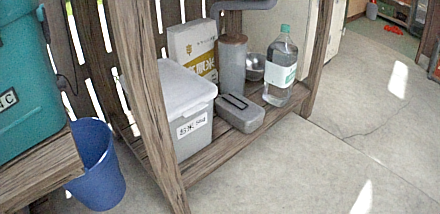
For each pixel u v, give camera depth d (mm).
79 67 759
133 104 370
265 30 1175
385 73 1400
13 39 248
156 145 416
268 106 849
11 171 297
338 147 862
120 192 678
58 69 694
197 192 734
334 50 1376
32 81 310
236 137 725
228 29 1162
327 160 812
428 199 537
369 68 1454
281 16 1053
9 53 251
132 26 282
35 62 304
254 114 723
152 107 371
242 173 795
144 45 310
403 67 1512
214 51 878
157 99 371
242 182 763
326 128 961
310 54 1094
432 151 736
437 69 1252
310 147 877
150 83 347
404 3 2533
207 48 851
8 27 230
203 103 560
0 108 264
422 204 532
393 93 1177
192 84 623
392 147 816
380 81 1300
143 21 290
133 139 722
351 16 2507
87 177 514
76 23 673
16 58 267
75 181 495
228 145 698
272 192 721
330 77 1332
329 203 656
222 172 802
